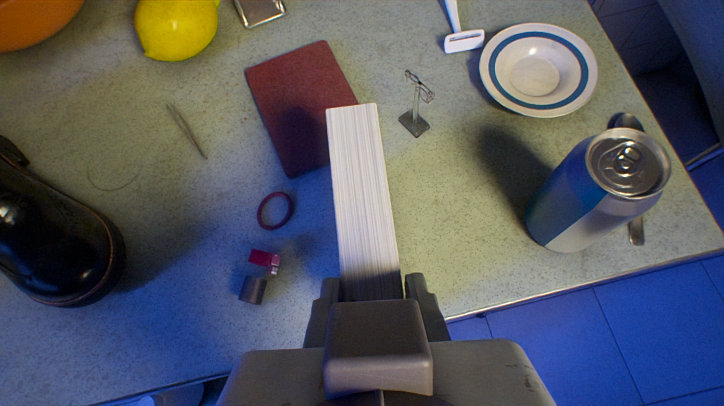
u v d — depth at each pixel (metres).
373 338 0.122
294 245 0.388
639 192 0.263
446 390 0.128
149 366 0.361
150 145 0.437
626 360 1.018
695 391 0.985
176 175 0.423
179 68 0.469
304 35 0.471
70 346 0.372
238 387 0.136
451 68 0.441
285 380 0.138
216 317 0.371
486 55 0.425
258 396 0.131
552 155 0.399
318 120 0.421
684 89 1.254
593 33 0.442
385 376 0.113
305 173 0.409
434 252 0.376
